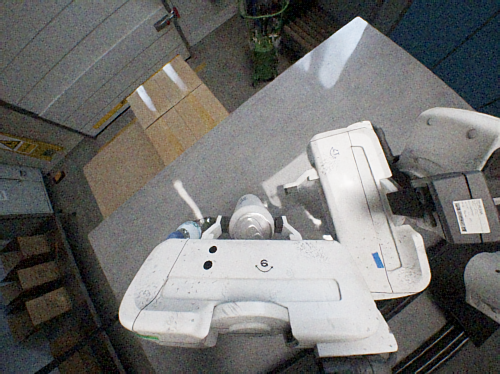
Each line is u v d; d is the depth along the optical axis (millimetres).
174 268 112
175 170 526
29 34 809
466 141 86
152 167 930
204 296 96
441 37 515
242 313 77
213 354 423
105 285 1359
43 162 1574
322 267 112
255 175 481
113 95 1401
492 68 443
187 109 771
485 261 296
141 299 88
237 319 81
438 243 373
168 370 434
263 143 492
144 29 1151
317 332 77
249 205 183
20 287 1117
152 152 946
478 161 82
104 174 982
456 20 449
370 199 142
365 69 475
